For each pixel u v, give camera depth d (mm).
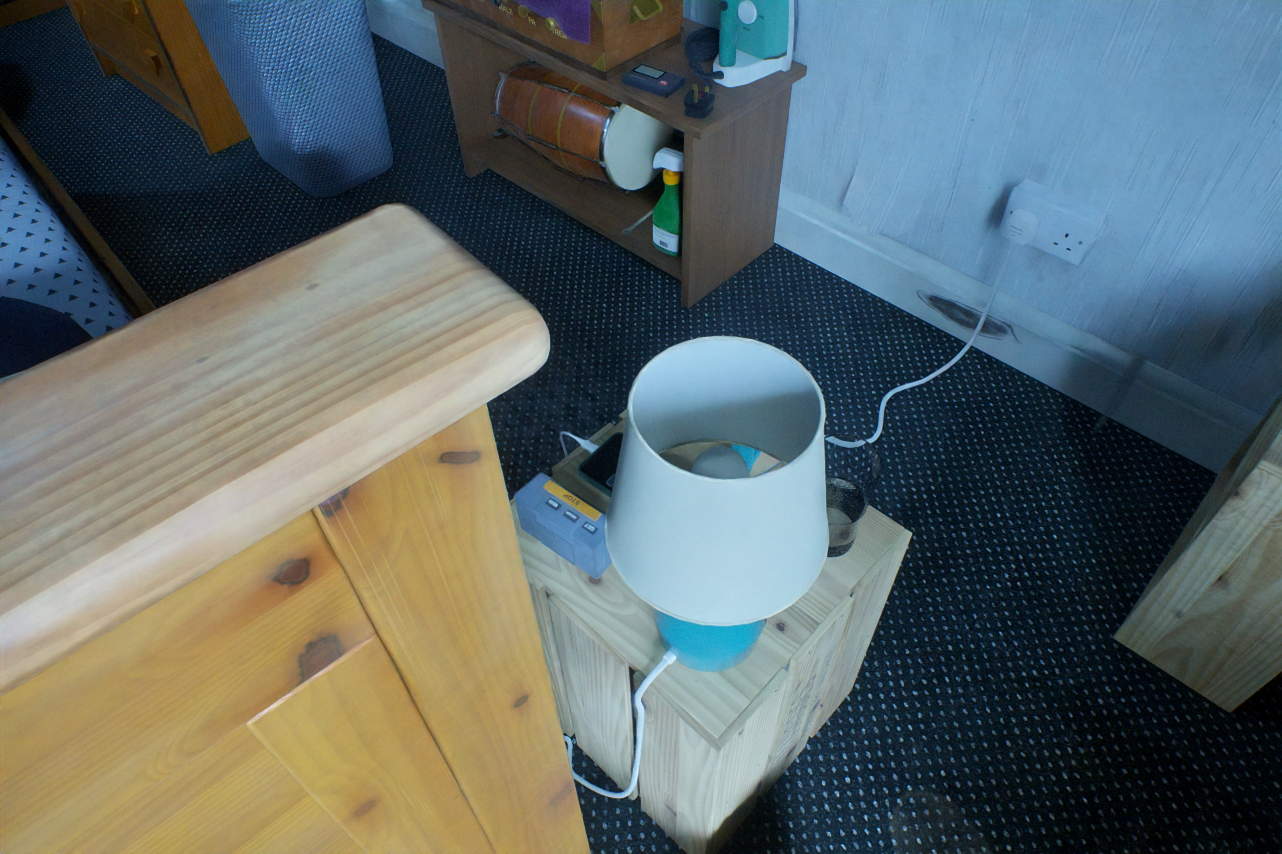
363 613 349
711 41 1590
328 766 397
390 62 2511
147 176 2148
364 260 320
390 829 479
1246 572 1064
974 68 1400
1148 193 1320
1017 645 1286
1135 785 1152
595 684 937
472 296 305
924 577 1365
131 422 269
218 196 2086
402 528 322
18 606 230
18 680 237
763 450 775
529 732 514
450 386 287
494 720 471
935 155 1540
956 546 1401
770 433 746
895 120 1557
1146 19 1190
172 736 313
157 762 315
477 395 296
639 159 1843
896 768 1173
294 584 310
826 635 863
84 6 2256
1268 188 1203
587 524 858
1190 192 1277
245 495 256
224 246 1957
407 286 309
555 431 1578
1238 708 1218
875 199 1648
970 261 1615
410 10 2438
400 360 285
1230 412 1411
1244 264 1281
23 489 253
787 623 856
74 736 280
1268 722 1204
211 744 330
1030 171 1432
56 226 1228
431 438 305
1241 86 1157
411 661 380
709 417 753
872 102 1569
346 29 1845
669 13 1587
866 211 1663
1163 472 1490
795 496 599
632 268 1878
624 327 1756
